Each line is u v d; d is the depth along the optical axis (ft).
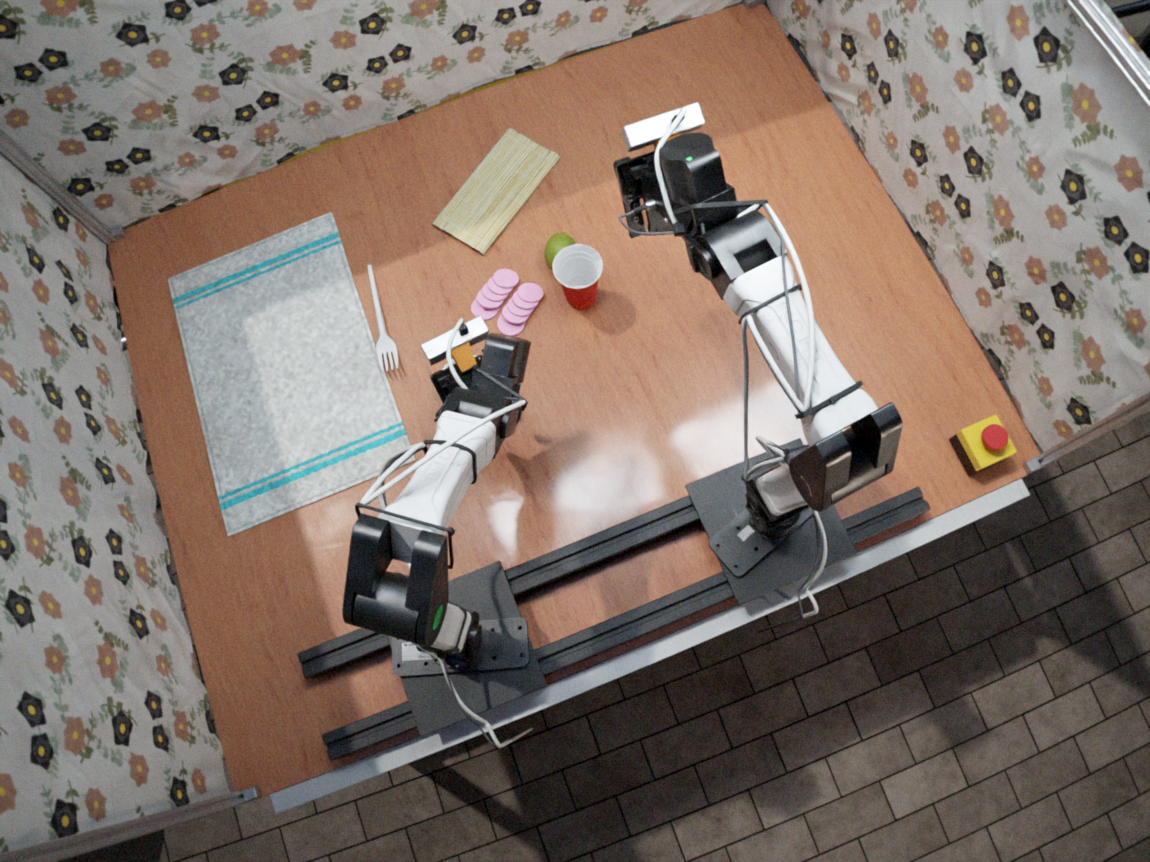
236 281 4.613
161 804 3.206
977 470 3.968
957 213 4.055
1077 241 3.268
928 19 3.601
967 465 4.046
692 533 4.068
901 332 4.338
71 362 3.857
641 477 4.166
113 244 4.757
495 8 4.427
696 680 6.317
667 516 3.989
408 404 4.346
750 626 6.421
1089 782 5.911
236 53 4.011
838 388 2.483
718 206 2.626
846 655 6.314
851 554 3.847
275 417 4.346
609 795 6.091
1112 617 6.278
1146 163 2.741
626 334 4.407
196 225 4.762
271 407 4.365
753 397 4.266
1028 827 5.844
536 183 4.694
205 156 4.566
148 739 3.314
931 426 4.173
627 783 6.111
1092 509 6.552
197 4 3.650
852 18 4.219
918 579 6.461
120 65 3.772
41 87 3.671
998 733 6.069
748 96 4.848
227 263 4.653
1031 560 6.456
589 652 3.790
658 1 4.845
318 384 4.392
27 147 3.948
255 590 4.082
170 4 3.578
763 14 5.043
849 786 6.019
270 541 4.156
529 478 4.192
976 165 3.741
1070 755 5.982
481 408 3.029
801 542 3.876
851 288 4.430
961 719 6.118
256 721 3.886
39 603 2.961
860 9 4.115
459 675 3.766
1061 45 2.908
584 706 6.299
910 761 6.047
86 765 2.835
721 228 2.616
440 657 3.495
